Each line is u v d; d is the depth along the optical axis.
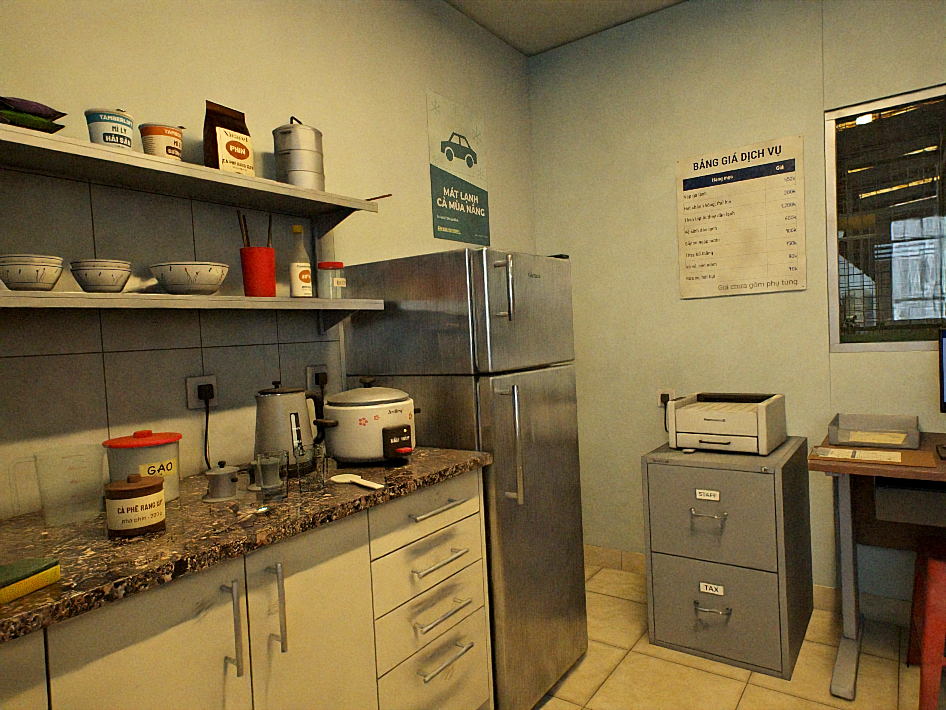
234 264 1.761
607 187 2.954
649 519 2.294
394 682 1.456
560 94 3.067
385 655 1.433
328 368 2.037
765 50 2.530
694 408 2.376
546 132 3.124
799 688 2.008
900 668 2.099
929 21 2.226
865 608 2.442
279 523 1.162
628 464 2.977
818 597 2.534
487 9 2.675
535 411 1.947
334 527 1.313
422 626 1.503
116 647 0.955
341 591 1.326
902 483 1.850
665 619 2.279
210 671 1.079
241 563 1.131
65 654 0.899
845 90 2.380
